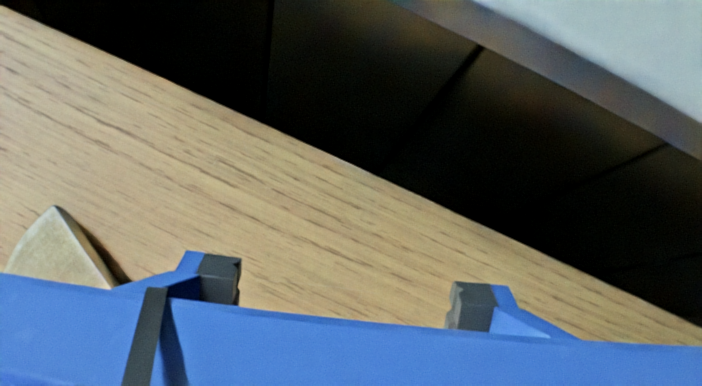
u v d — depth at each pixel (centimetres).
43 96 34.0
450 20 20.8
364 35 36.7
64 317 13.5
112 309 14.1
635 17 19.5
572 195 45.4
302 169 35.0
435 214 35.5
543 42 19.7
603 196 43.2
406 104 43.1
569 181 43.4
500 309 18.5
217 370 12.6
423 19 32.5
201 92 59.0
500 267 35.5
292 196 34.8
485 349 14.4
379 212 35.1
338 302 34.3
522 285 35.5
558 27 19.2
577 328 35.5
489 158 45.7
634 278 56.8
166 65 55.9
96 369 12.1
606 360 14.4
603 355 14.6
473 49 33.3
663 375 14.0
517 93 35.5
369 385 12.8
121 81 34.6
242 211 34.4
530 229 56.5
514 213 55.4
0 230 32.7
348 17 35.5
